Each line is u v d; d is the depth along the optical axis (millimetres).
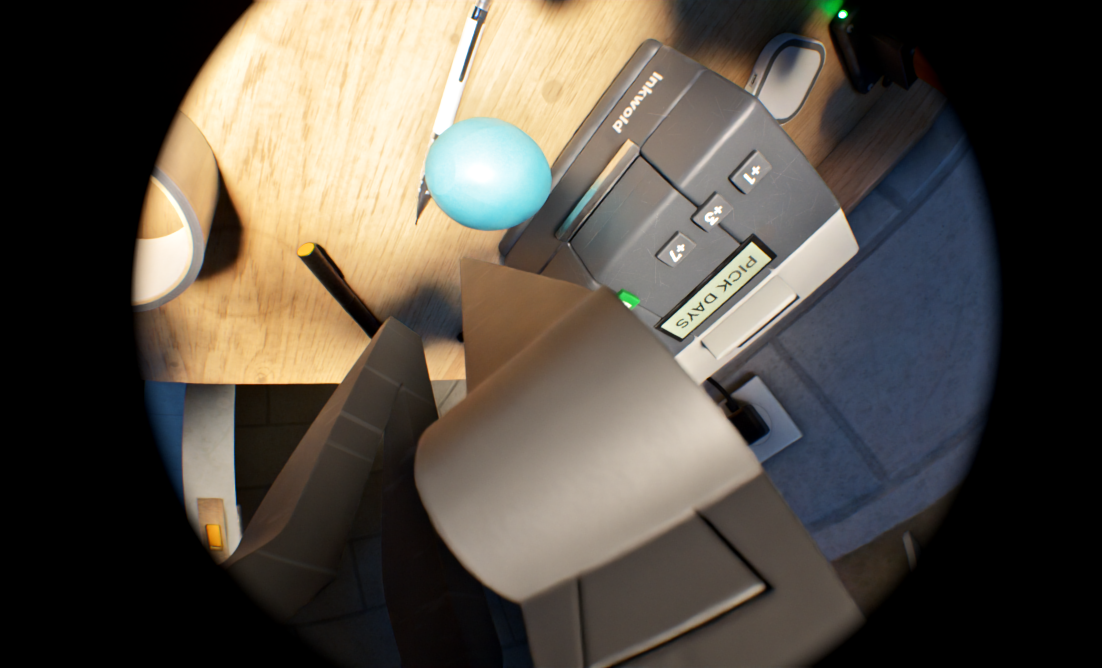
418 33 163
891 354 350
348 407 67
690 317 235
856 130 369
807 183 187
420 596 64
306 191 194
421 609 63
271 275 220
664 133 188
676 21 211
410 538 69
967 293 302
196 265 147
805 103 312
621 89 214
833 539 365
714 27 223
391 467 77
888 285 357
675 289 220
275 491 57
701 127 174
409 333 96
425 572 66
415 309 300
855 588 338
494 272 67
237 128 155
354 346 300
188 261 144
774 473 422
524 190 188
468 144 171
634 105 203
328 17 142
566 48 199
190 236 137
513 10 173
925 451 316
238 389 1102
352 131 183
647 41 204
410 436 78
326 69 157
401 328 94
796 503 399
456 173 172
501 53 187
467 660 57
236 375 264
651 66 199
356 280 254
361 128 184
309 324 262
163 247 163
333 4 139
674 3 201
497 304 56
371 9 147
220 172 165
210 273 199
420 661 60
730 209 187
